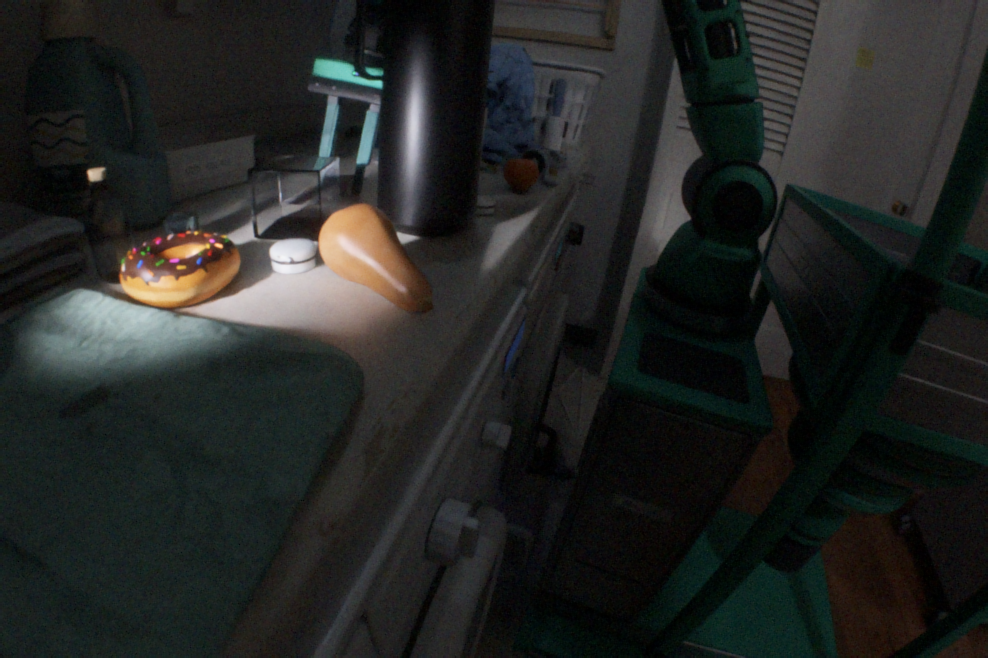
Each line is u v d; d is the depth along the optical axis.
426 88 0.393
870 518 1.173
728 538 0.891
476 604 0.372
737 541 0.883
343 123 1.125
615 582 0.644
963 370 0.298
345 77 0.508
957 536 0.850
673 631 0.574
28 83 0.300
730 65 0.476
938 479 0.392
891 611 0.864
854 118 1.360
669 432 0.488
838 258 0.418
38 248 0.273
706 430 0.468
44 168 0.339
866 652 0.772
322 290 0.346
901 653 0.448
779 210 0.691
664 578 0.602
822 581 0.775
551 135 1.223
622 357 0.528
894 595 0.907
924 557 1.010
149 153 0.398
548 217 0.666
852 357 0.346
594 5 1.340
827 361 0.388
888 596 0.907
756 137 0.503
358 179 0.572
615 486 0.554
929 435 0.330
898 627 0.817
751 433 0.450
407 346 0.293
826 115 1.392
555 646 0.718
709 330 0.600
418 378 0.271
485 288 0.395
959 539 0.838
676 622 0.579
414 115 0.405
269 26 0.779
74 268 0.305
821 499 0.593
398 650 0.288
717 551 0.859
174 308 0.291
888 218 0.619
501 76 1.064
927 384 0.316
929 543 0.949
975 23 1.018
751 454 0.460
